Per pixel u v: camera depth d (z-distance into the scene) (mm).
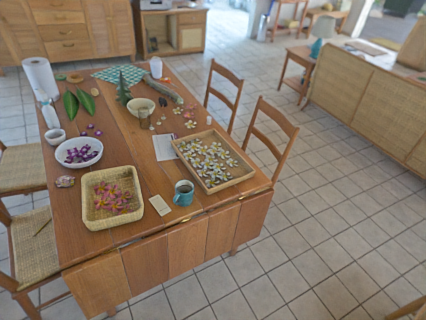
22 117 2774
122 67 2144
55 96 1711
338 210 2224
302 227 2069
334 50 2693
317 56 3142
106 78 1989
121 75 1616
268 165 2555
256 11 4836
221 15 6091
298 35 5279
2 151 1790
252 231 1535
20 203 2024
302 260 1870
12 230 1377
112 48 3640
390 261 1928
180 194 1139
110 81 1948
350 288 1759
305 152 2748
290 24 5073
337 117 2927
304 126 3096
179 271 1393
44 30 3183
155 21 4118
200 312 1578
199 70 3949
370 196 2373
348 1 5362
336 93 2836
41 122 1552
